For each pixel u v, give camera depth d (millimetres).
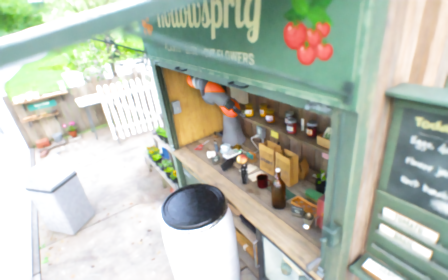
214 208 1679
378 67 793
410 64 917
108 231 2939
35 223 3200
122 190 3594
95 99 4994
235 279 1907
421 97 796
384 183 1063
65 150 4918
